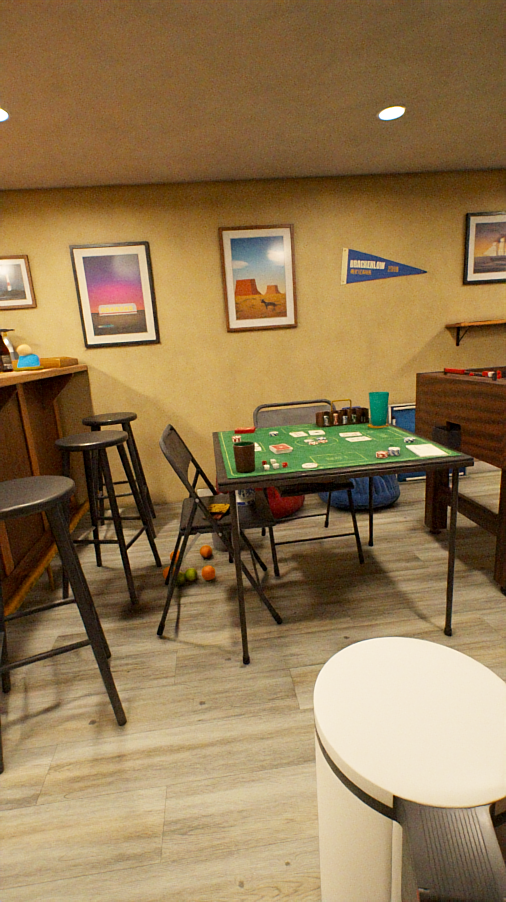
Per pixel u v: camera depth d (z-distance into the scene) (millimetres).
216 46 1555
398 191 2958
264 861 988
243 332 3077
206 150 2375
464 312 3202
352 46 1609
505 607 1814
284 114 2057
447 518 2705
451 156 2705
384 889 577
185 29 1461
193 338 3052
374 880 584
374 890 588
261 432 2104
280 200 2897
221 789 1155
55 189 2751
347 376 3228
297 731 1310
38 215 2776
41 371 2176
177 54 1583
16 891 966
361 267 3046
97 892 954
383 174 2923
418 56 1696
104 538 2779
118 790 1173
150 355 3050
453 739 582
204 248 2920
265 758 1232
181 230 2880
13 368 2476
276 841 1026
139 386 3093
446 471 2398
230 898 927
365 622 1784
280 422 2345
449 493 2308
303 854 996
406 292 3125
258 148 2397
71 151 2272
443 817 504
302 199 2909
